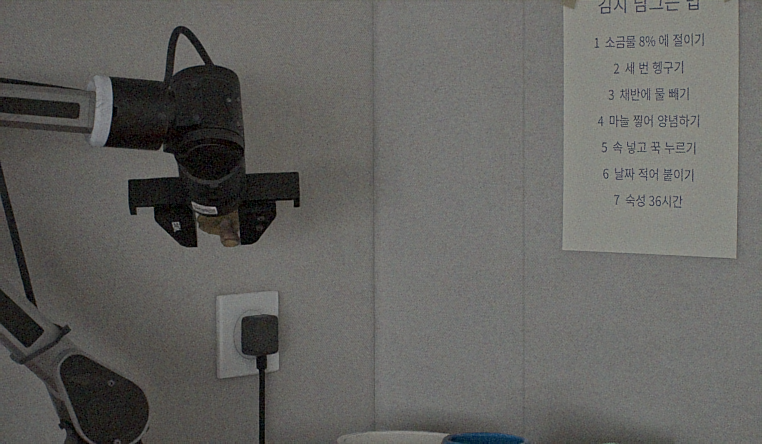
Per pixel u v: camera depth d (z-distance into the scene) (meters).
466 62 2.134
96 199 1.923
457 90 2.144
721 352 1.953
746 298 1.933
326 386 2.176
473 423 2.150
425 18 2.167
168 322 1.998
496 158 2.115
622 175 2.015
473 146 2.134
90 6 1.909
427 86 2.169
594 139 2.035
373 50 2.215
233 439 2.072
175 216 1.818
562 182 2.063
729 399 1.950
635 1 1.997
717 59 1.940
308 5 2.135
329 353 2.178
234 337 2.055
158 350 1.989
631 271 2.015
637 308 2.012
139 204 1.806
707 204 1.954
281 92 2.108
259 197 1.813
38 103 1.631
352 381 2.207
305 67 2.134
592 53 2.032
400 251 2.204
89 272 1.919
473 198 2.137
